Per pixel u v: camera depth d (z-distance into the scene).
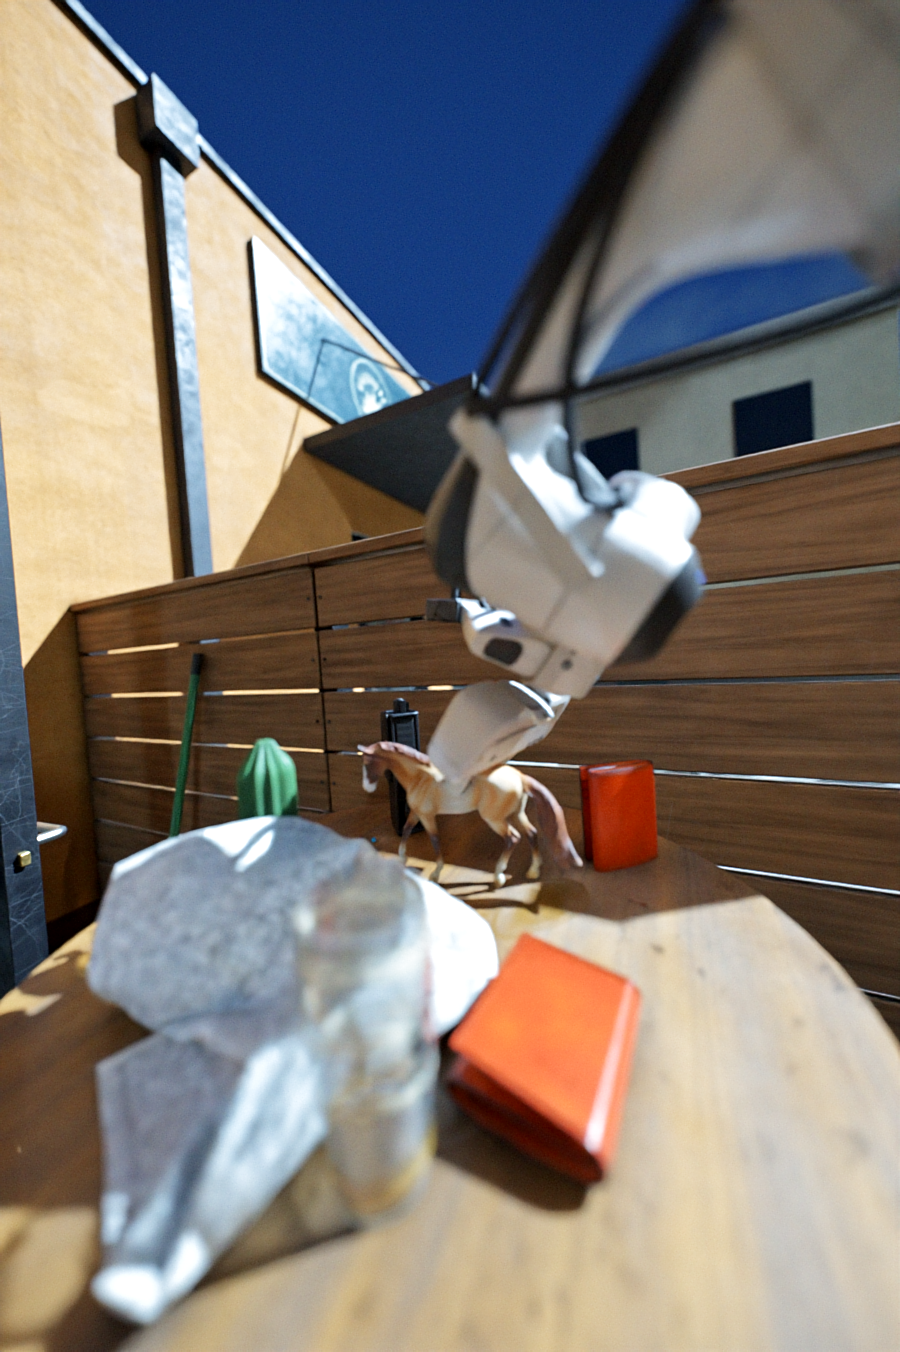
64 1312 0.167
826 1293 0.158
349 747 0.970
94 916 1.499
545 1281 0.166
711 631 0.645
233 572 1.097
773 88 0.127
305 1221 0.189
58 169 1.516
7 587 0.662
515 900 0.416
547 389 0.192
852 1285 0.160
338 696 0.977
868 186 0.125
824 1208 0.182
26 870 0.665
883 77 0.114
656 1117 0.220
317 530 2.607
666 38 0.135
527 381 0.215
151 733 1.317
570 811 0.626
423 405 2.171
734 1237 0.175
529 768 0.784
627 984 0.276
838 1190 0.187
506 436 0.235
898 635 0.553
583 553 0.237
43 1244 0.187
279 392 2.390
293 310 2.464
